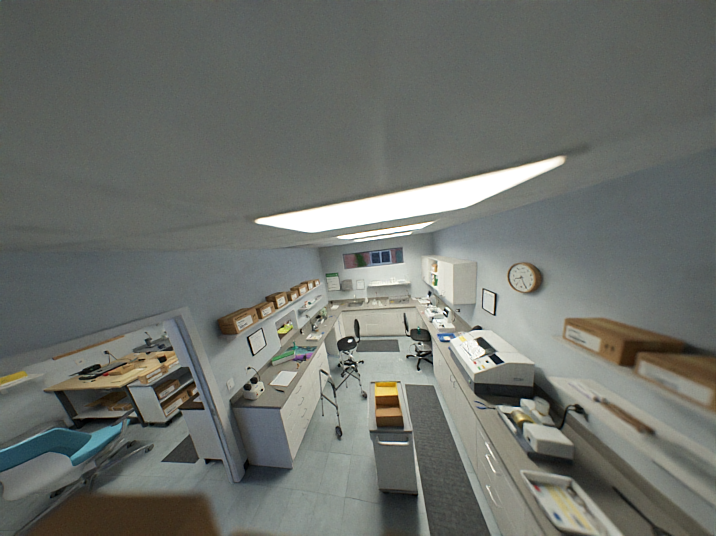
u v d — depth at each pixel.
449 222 2.087
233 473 1.839
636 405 0.956
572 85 0.251
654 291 0.845
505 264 1.703
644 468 0.983
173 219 0.599
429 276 3.585
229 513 1.669
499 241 1.758
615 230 0.938
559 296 1.228
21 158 0.274
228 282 1.890
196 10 0.133
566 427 1.269
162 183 0.356
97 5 0.133
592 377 1.108
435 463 1.762
